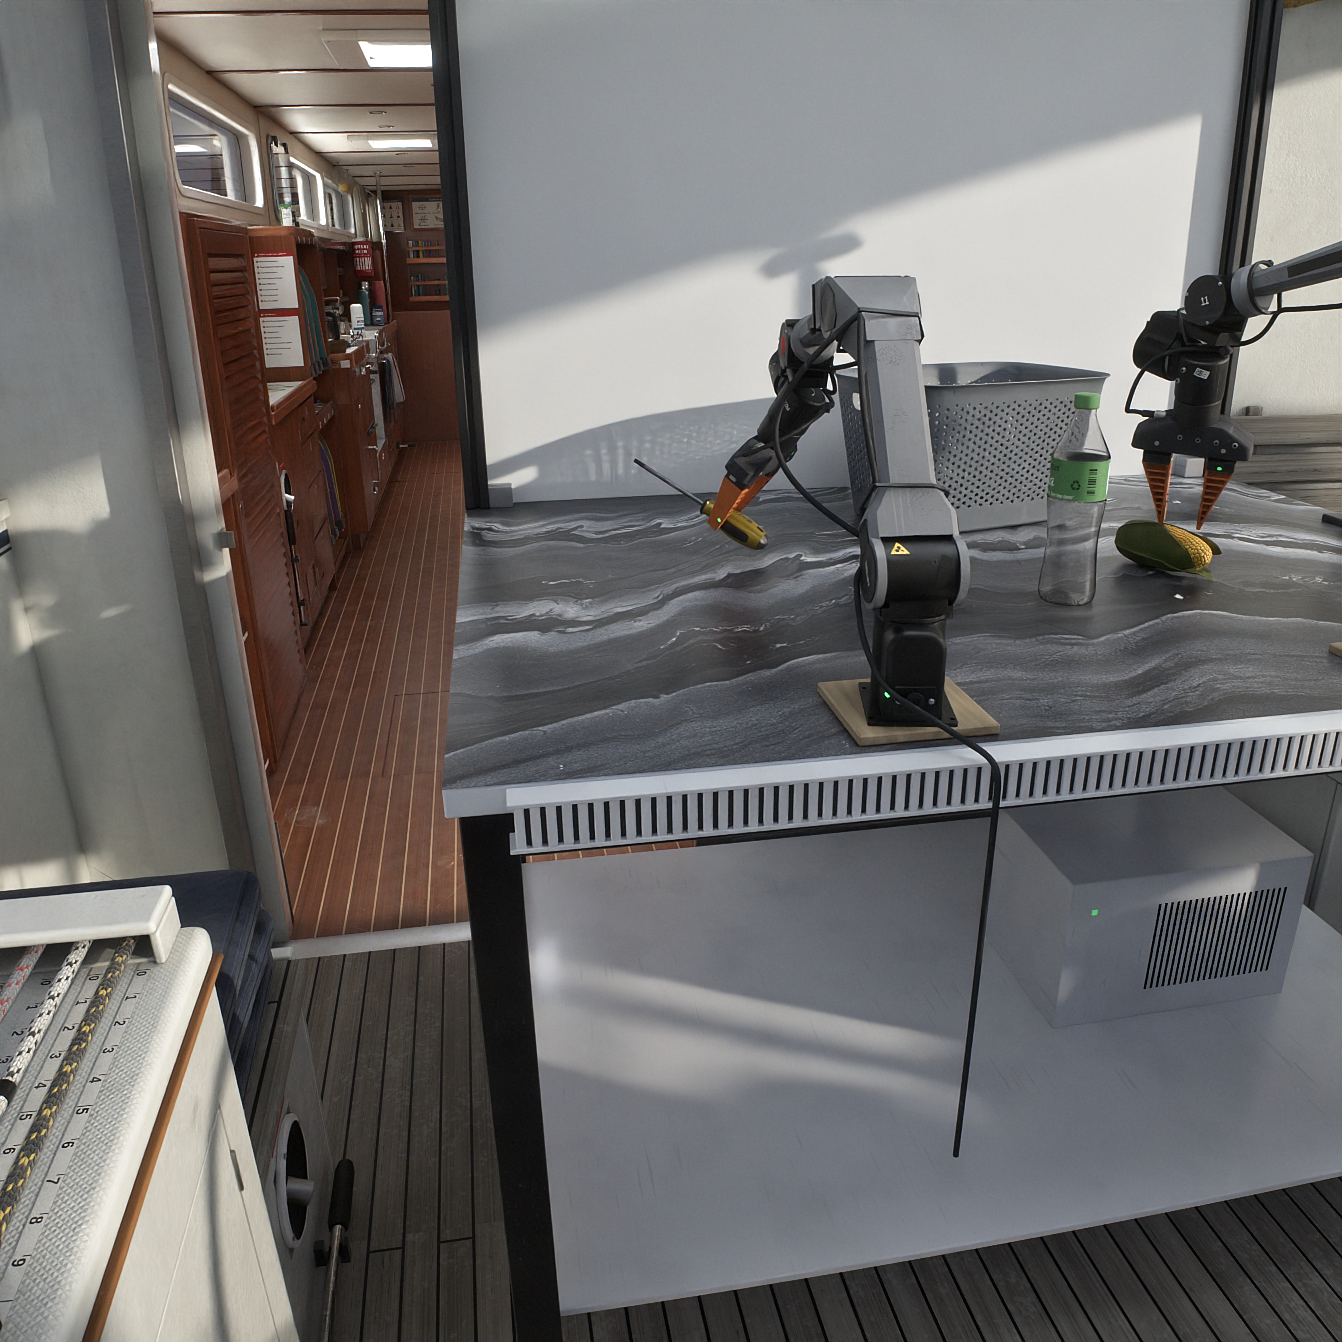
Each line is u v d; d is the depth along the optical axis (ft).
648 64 5.431
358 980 6.868
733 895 6.360
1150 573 4.622
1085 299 6.254
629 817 2.813
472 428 5.835
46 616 6.234
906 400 3.106
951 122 5.777
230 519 8.888
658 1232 4.124
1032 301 6.206
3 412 5.806
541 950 5.870
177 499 5.958
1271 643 3.772
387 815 8.939
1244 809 5.537
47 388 5.808
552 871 6.634
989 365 5.974
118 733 6.561
